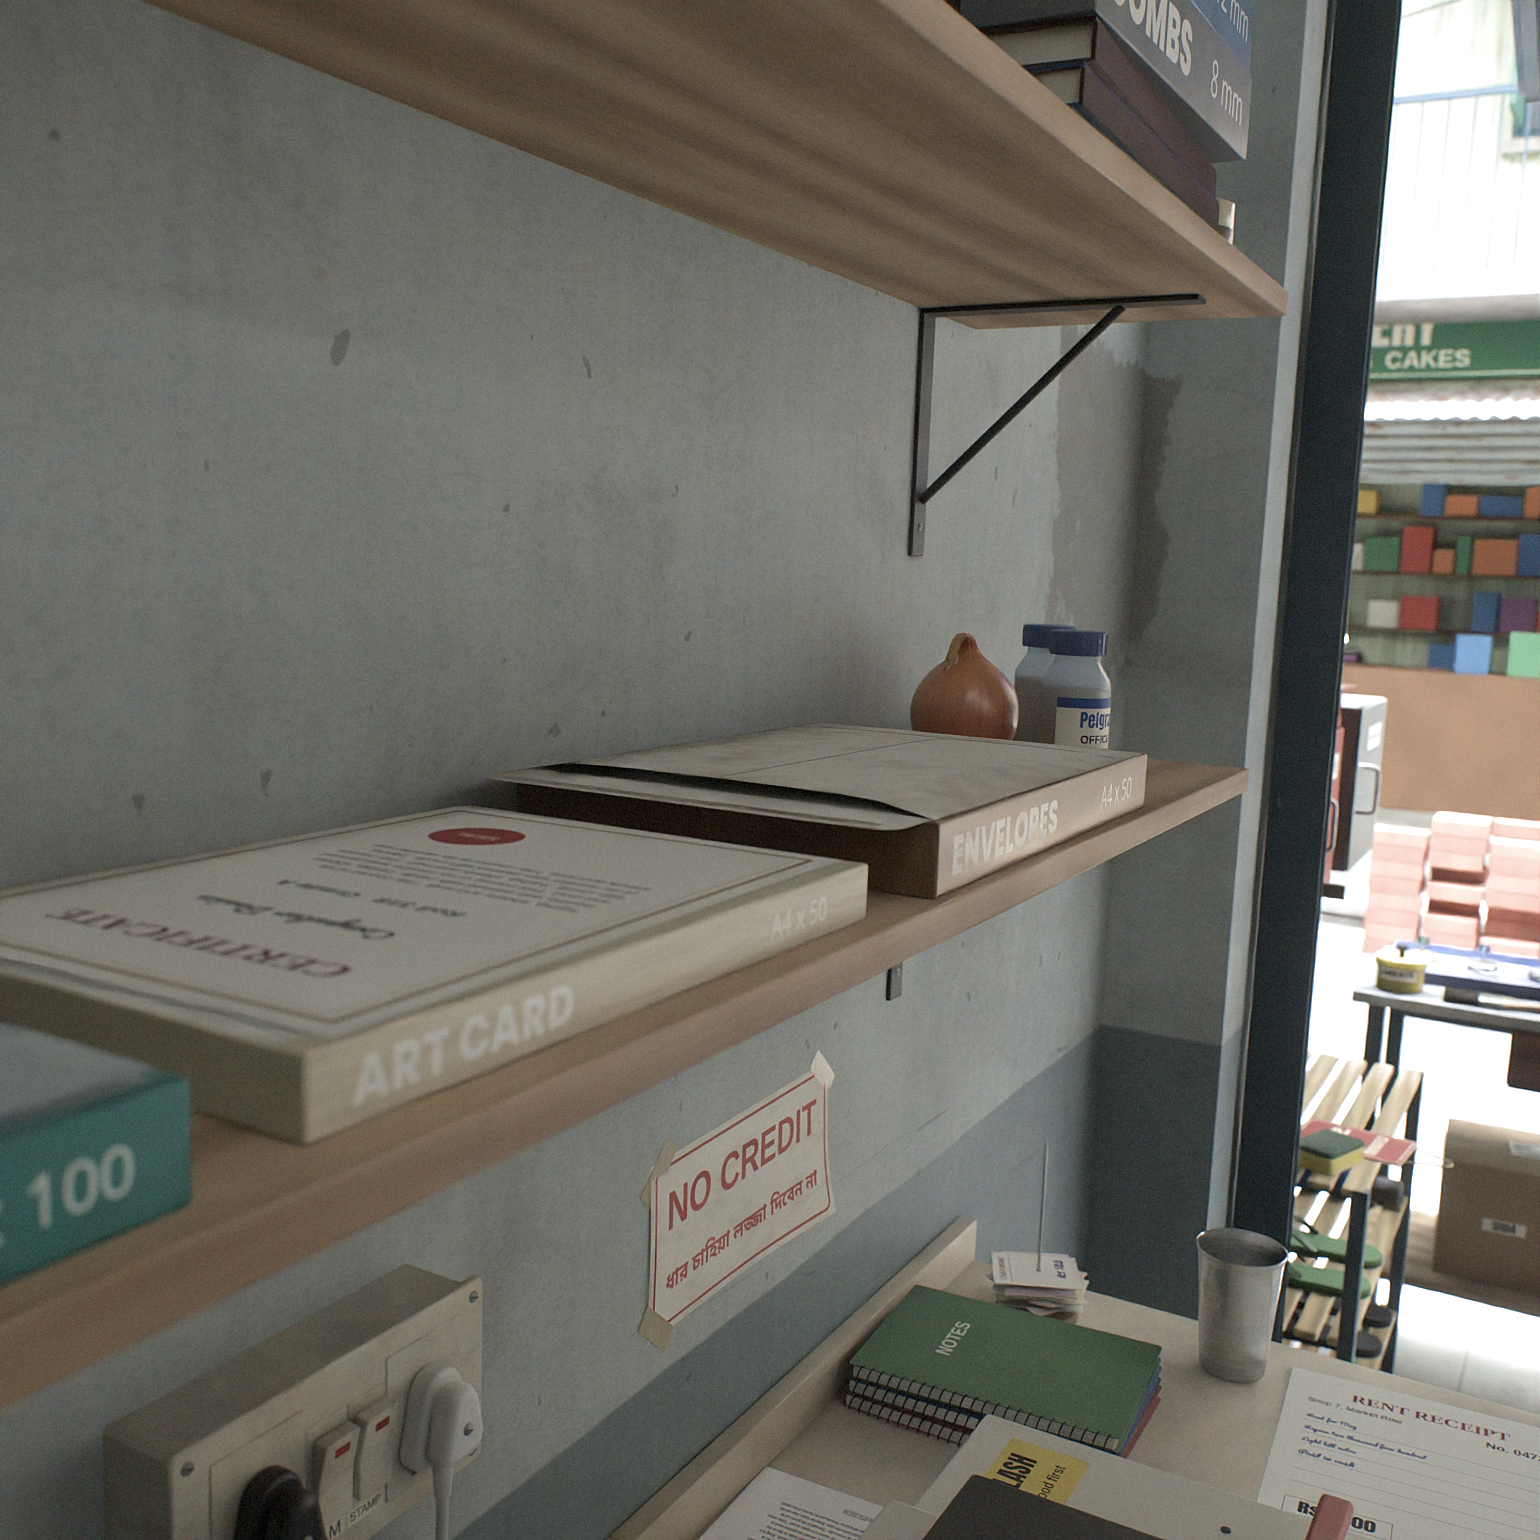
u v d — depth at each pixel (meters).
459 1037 0.419
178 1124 0.332
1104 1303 1.360
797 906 0.580
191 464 0.601
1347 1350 2.115
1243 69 0.999
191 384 0.597
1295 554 1.758
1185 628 1.696
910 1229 1.339
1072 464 1.503
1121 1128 1.794
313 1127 0.375
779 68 0.609
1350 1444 1.151
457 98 0.666
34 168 0.532
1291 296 1.643
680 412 0.896
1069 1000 1.674
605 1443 0.940
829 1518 1.034
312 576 0.662
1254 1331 1.223
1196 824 1.713
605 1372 0.931
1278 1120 1.835
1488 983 2.744
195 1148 0.370
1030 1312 1.316
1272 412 1.626
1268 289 1.079
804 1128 1.133
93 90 0.548
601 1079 0.450
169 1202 0.332
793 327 1.000
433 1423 0.695
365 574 0.689
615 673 0.866
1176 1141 1.762
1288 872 1.799
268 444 0.633
